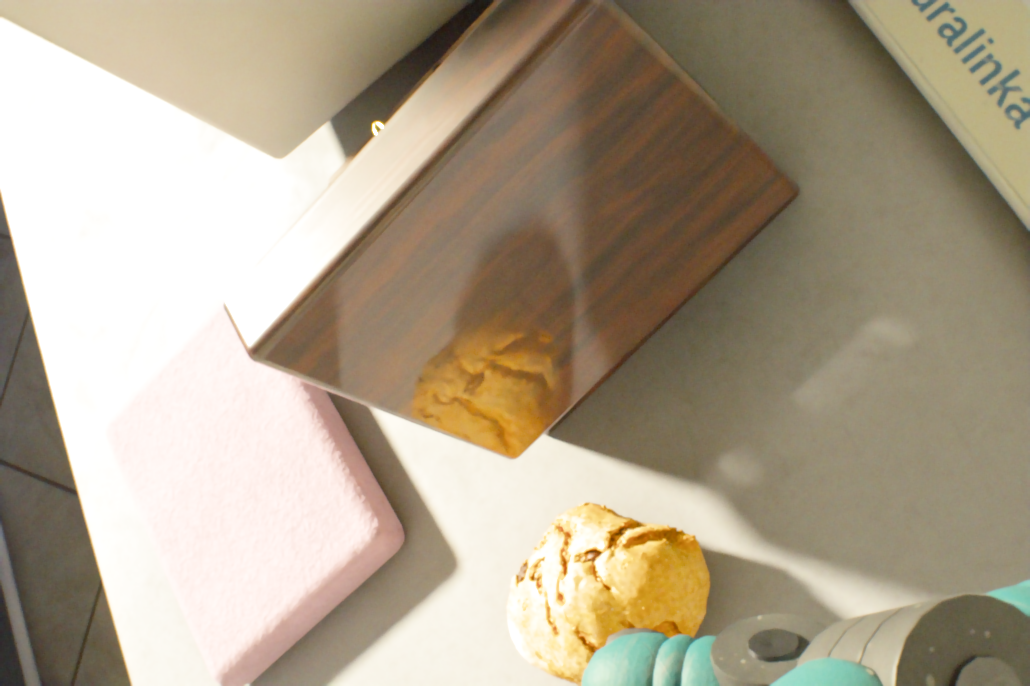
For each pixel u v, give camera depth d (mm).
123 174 493
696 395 350
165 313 464
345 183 255
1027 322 309
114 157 499
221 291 452
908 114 337
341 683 389
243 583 396
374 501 383
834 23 353
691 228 299
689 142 276
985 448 308
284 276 258
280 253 260
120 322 475
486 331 288
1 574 1733
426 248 259
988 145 310
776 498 332
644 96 259
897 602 311
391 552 382
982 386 312
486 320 285
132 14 351
